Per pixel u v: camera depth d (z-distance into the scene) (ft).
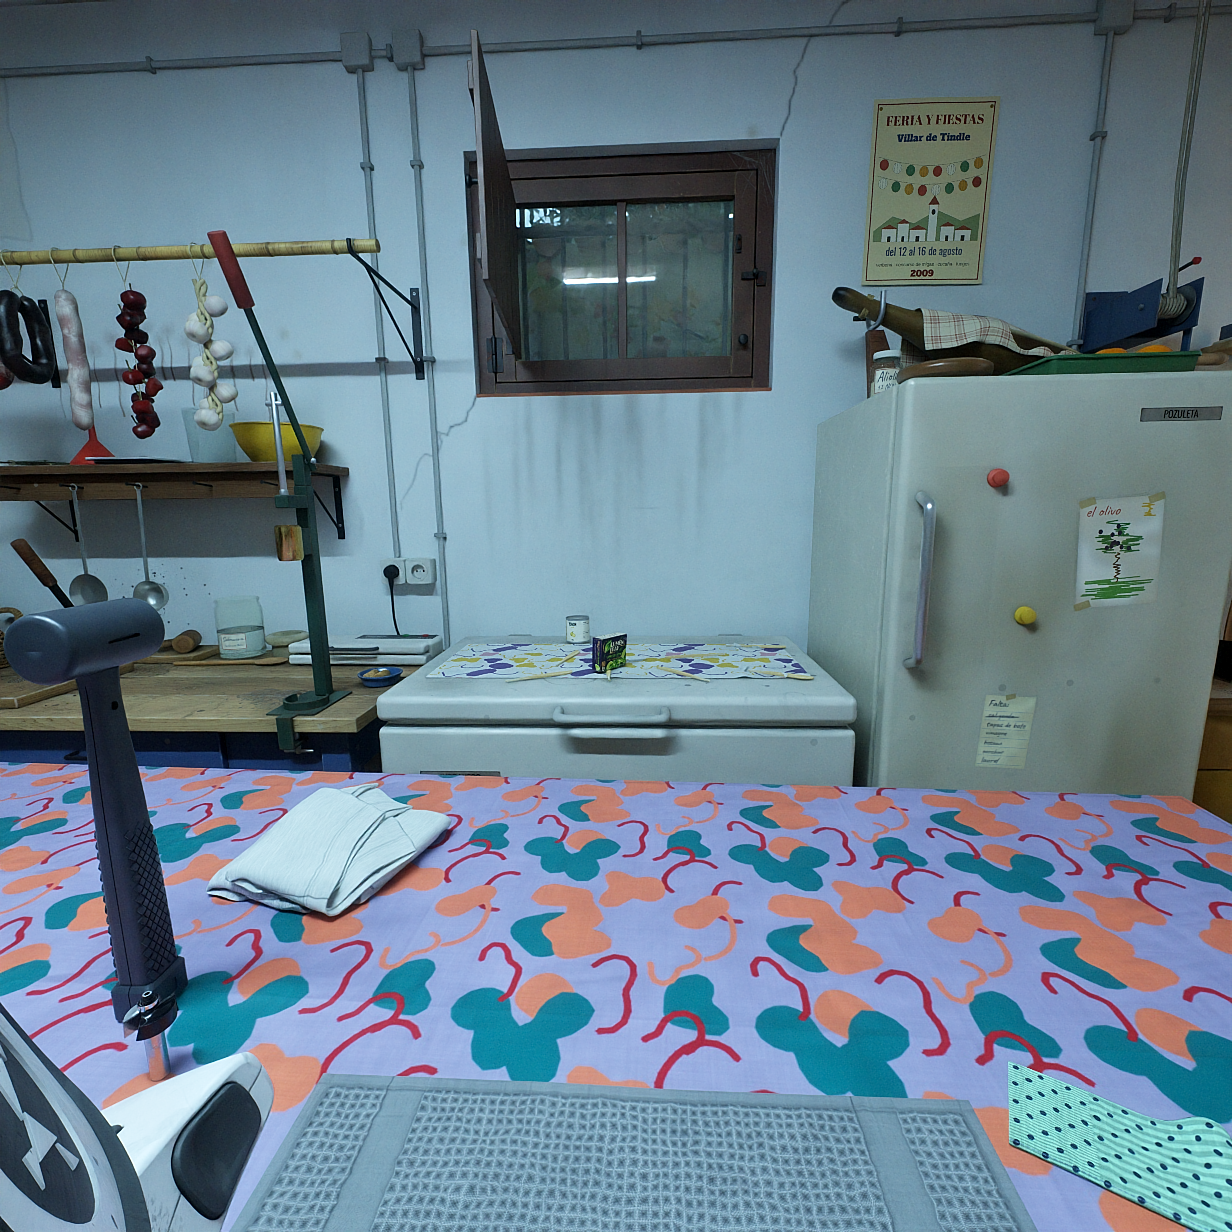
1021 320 5.123
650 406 5.394
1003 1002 1.630
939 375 3.743
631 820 2.609
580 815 2.657
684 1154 1.247
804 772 3.800
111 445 5.695
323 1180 1.207
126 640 1.482
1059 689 3.644
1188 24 4.694
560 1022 1.584
